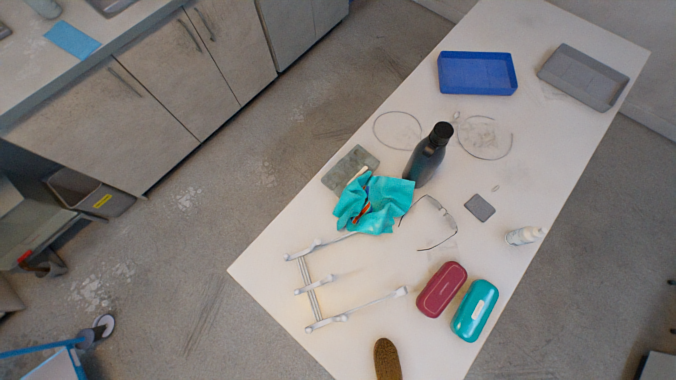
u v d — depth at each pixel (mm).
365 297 738
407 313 724
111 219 1736
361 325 714
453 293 701
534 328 1514
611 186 1804
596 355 1468
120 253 1662
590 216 1734
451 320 707
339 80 2113
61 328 1521
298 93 2072
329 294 741
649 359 1357
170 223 1726
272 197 1784
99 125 1246
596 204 1761
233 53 1577
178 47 1311
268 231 801
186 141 1703
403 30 2293
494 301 694
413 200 833
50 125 1101
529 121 929
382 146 898
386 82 2105
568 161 877
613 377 1433
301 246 786
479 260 771
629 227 1708
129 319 1536
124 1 1359
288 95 2065
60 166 1780
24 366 1458
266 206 1763
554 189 844
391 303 733
